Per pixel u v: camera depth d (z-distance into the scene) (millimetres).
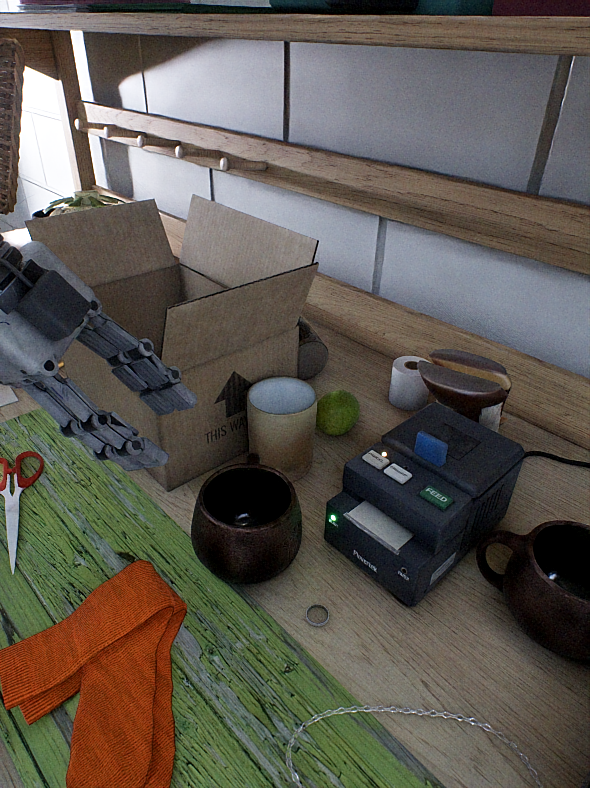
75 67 1319
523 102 658
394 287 902
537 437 740
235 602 514
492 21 383
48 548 562
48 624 491
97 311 419
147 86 1189
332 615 509
